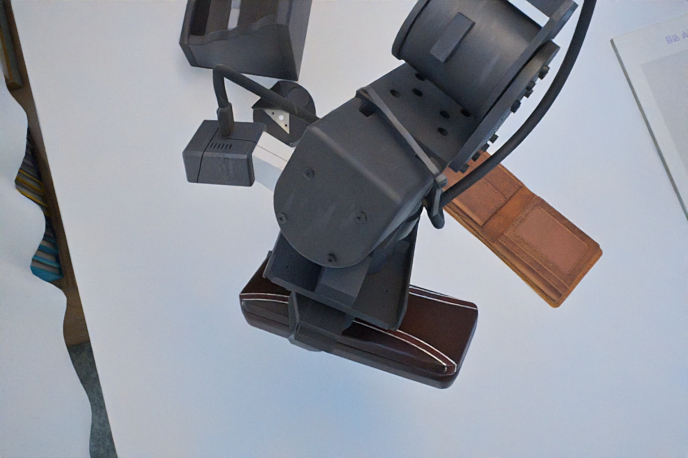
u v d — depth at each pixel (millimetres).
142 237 742
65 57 777
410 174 377
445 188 744
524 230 737
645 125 760
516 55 371
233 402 713
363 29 781
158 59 776
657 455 702
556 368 717
